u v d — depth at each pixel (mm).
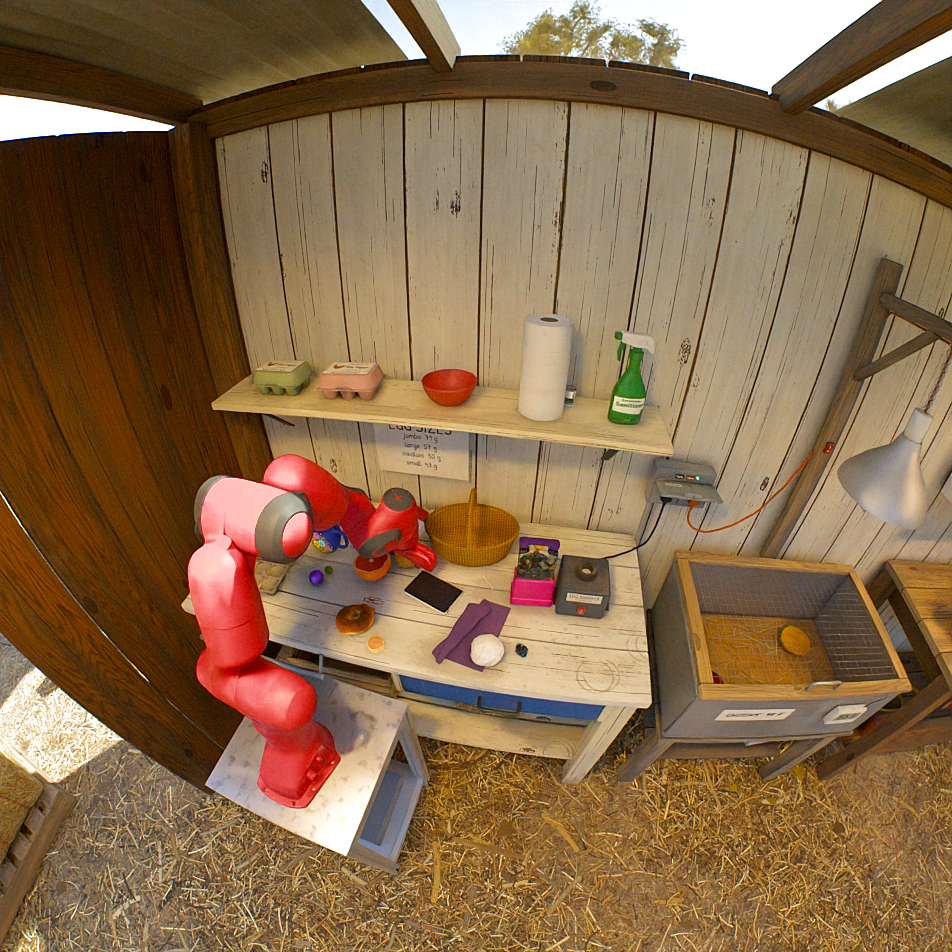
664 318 982
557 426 989
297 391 1095
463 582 1197
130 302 840
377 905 1023
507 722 1420
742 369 1009
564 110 739
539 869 1153
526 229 919
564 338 895
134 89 596
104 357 798
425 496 1455
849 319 855
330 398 1081
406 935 945
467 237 951
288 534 559
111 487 874
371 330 1136
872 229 710
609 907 1021
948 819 932
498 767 1484
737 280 884
